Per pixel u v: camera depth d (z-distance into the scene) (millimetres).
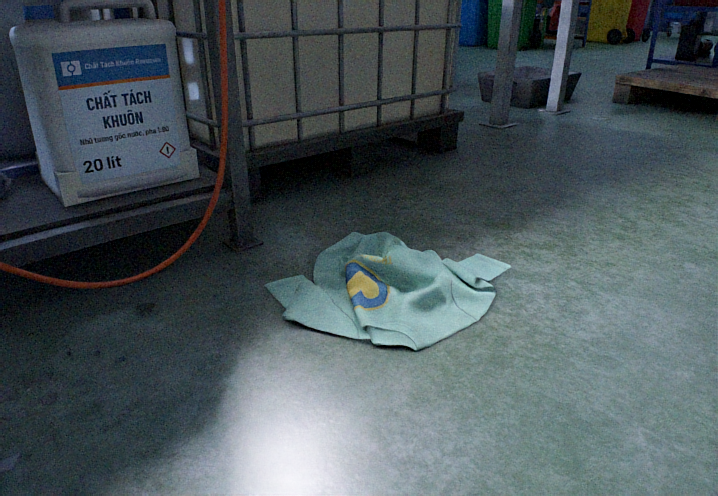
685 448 657
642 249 1192
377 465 641
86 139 990
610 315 944
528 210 1409
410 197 1502
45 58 903
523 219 1352
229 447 666
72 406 728
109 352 842
